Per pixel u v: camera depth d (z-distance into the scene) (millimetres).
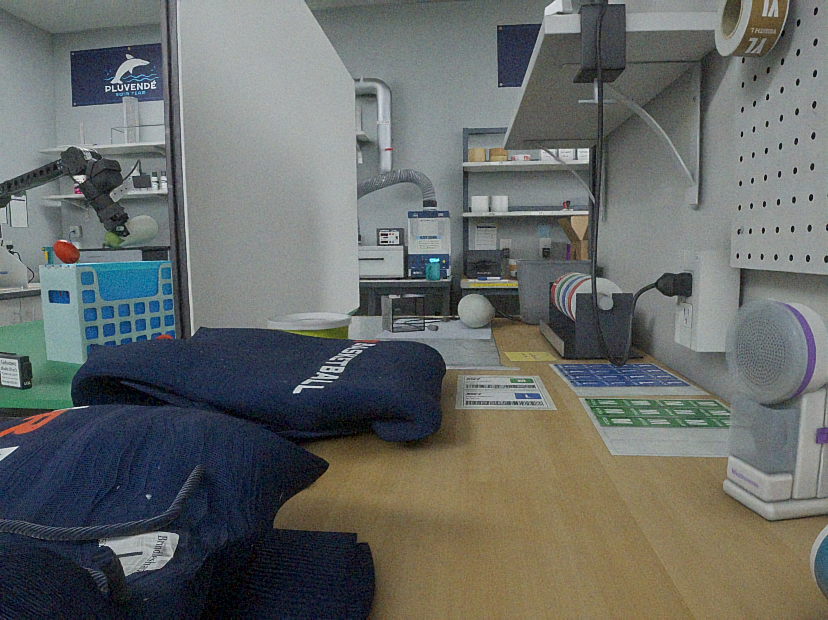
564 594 288
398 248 3253
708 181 715
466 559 325
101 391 524
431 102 3632
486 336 1144
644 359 891
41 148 3782
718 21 506
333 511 388
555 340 970
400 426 506
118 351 518
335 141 2107
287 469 263
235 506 235
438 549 337
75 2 3359
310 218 1748
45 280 1366
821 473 358
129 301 1456
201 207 995
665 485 419
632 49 670
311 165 1758
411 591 294
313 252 1784
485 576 307
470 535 353
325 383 505
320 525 368
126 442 241
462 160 3657
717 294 617
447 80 3605
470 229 3706
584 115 1019
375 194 3743
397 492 418
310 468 279
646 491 410
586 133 1184
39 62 3732
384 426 507
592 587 294
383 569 316
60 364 1338
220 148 1074
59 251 1395
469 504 396
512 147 1351
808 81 441
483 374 806
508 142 1285
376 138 3615
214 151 1047
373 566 299
